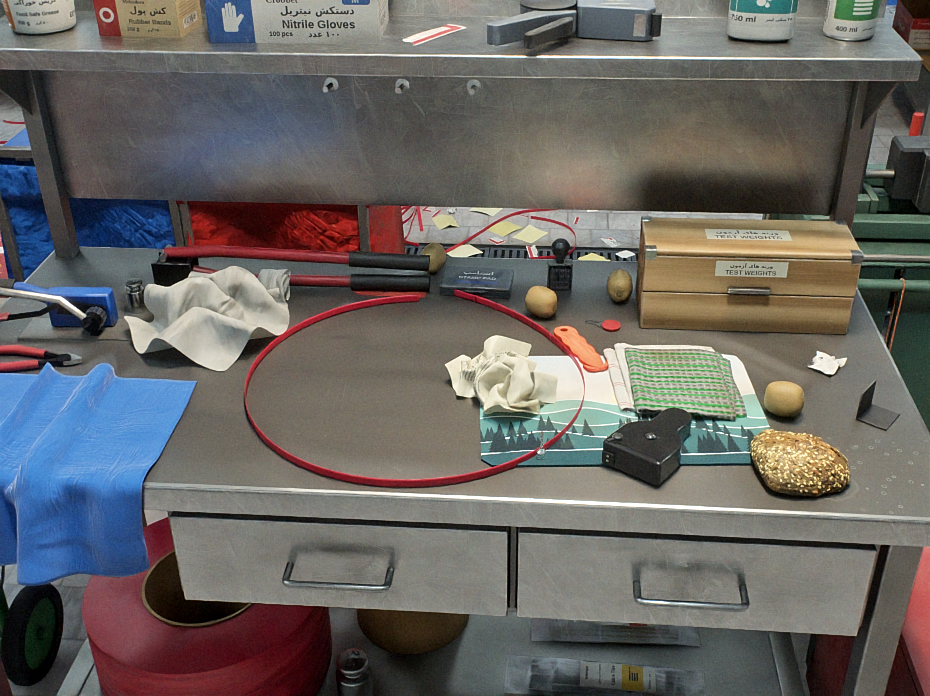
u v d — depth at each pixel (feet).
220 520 4.412
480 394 4.611
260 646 5.544
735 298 5.087
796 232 5.136
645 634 6.396
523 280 5.667
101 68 4.836
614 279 5.371
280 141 5.586
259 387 4.811
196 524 4.434
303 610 5.758
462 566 4.428
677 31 4.944
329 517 4.224
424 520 4.190
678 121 5.350
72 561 4.380
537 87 5.322
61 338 5.182
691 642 6.339
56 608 7.329
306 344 5.129
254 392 4.776
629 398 4.647
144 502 4.265
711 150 5.412
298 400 4.716
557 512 4.113
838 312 5.078
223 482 4.226
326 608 6.082
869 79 4.570
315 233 7.357
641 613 4.475
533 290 5.261
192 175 5.728
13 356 5.070
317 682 6.024
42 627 7.001
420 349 5.075
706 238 5.094
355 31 4.817
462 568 4.433
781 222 5.236
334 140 5.557
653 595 4.418
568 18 4.752
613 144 5.439
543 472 4.253
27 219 7.537
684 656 6.247
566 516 4.119
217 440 4.468
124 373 4.927
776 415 4.571
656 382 4.675
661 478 4.146
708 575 4.338
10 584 7.869
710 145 5.399
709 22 5.070
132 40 4.927
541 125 5.420
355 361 4.990
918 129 7.945
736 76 4.609
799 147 5.366
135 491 4.208
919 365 7.224
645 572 4.359
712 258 4.991
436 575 4.466
